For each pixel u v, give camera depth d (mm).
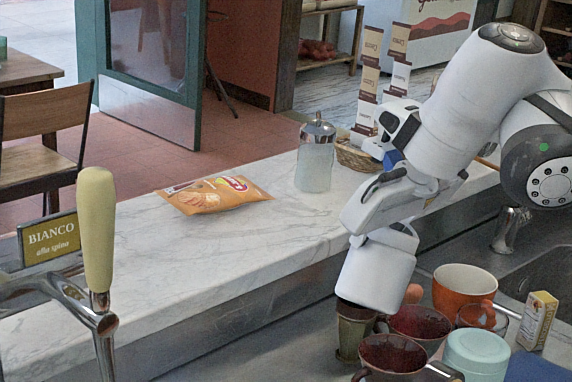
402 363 1256
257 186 1380
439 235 1698
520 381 1270
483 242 1732
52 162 3175
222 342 1332
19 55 3467
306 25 6187
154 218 1303
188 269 1159
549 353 1367
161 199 1370
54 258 747
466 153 911
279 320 1420
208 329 1290
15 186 2988
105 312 702
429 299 1508
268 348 1342
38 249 729
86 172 632
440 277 1455
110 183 636
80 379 1137
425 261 1643
